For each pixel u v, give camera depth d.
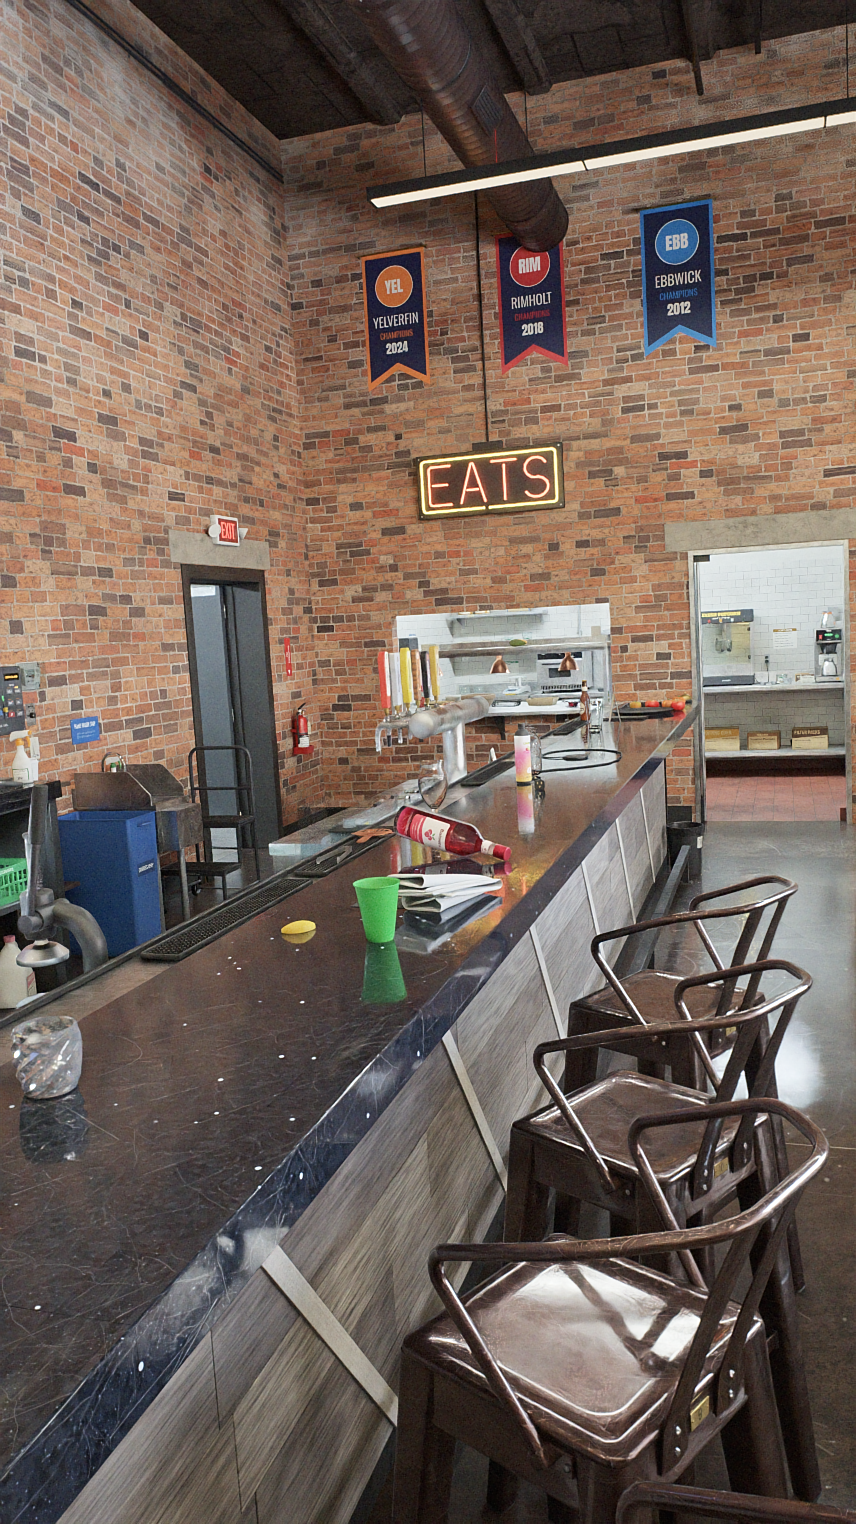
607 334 8.413
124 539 6.744
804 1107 3.648
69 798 6.177
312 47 7.581
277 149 8.931
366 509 9.156
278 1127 1.262
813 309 7.969
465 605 9.011
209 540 7.732
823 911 5.989
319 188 8.927
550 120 8.336
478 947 1.936
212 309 7.851
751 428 8.195
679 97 8.051
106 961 2.050
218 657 8.589
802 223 7.918
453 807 3.455
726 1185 1.877
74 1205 1.111
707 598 11.477
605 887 4.835
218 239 7.955
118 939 5.879
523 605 8.870
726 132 5.470
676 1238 1.092
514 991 3.200
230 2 6.988
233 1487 1.557
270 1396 1.672
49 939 4.895
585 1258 1.100
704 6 7.252
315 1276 1.838
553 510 8.703
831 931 5.611
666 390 8.338
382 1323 2.130
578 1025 2.574
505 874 2.482
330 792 9.579
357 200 8.848
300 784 9.119
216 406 7.880
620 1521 0.895
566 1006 3.941
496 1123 2.982
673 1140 1.893
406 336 8.846
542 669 11.436
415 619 11.100
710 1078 2.069
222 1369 1.535
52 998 1.811
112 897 5.850
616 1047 2.511
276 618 8.748
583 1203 3.127
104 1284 0.970
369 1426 2.057
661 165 8.146
